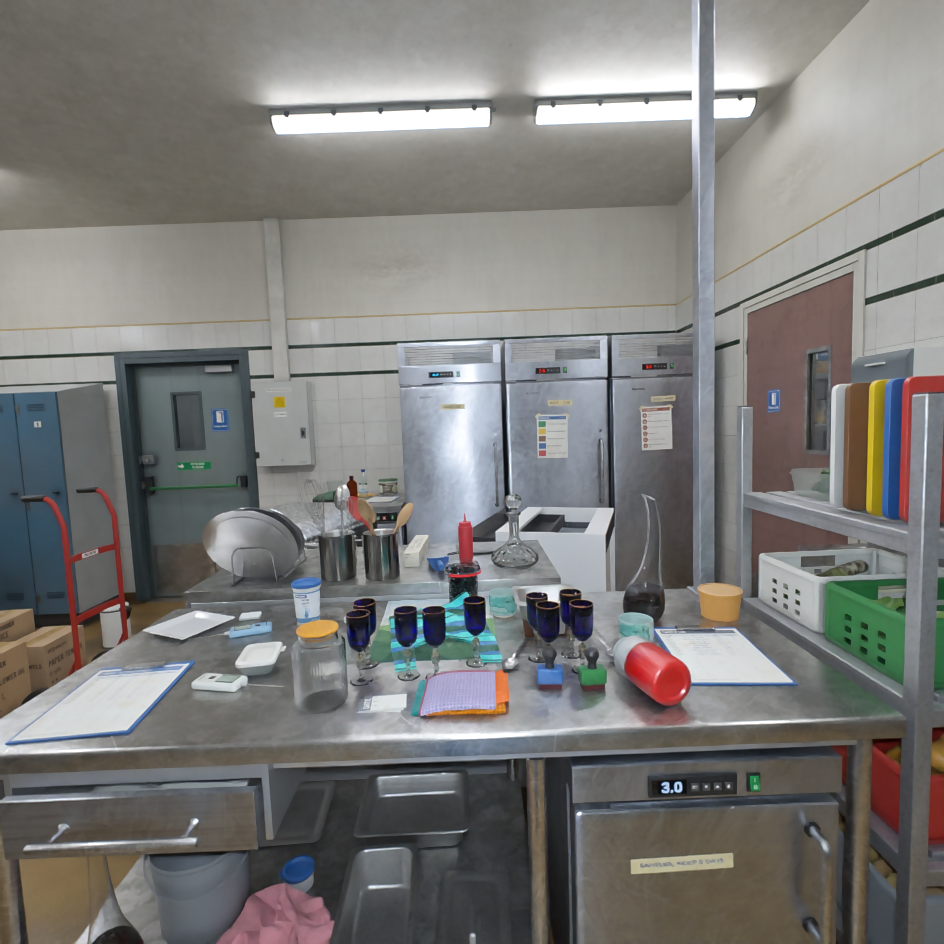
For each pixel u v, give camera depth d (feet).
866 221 7.674
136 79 8.530
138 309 14.538
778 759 3.328
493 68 8.598
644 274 14.553
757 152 10.422
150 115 9.494
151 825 3.197
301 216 14.186
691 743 3.246
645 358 11.866
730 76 9.033
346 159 11.299
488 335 14.637
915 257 6.873
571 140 10.887
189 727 3.440
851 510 4.278
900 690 3.617
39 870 5.806
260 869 4.742
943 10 6.375
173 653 4.629
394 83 8.875
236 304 14.545
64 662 9.364
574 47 8.188
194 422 20.967
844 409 4.173
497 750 3.241
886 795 3.883
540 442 12.000
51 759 3.226
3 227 14.149
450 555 7.093
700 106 5.228
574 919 3.496
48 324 14.555
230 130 10.058
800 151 9.121
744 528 5.520
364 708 3.561
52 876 5.719
